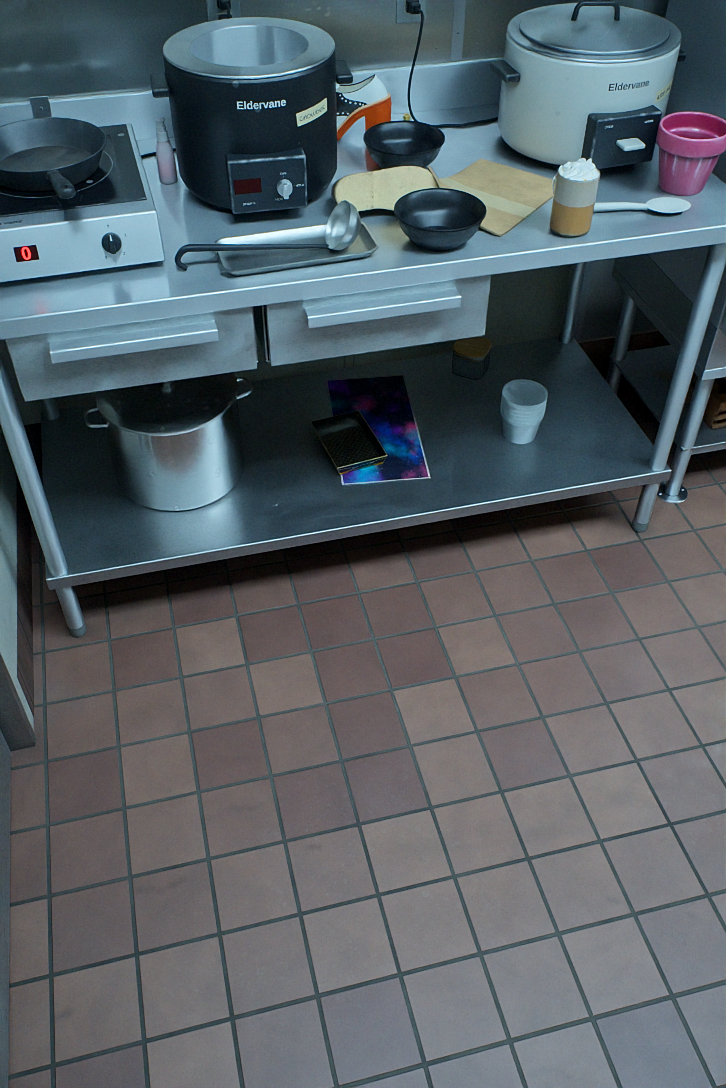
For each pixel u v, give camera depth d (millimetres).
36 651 2305
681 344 2419
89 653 2300
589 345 2975
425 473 2421
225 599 2420
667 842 1954
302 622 2366
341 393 2660
